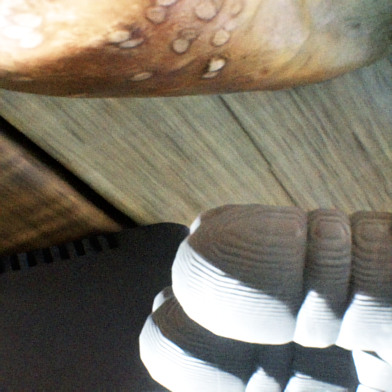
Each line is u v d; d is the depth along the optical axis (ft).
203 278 0.193
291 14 0.306
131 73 0.295
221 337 0.233
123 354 0.449
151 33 0.274
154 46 0.281
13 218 0.546
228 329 0.198
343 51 0.351
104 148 0.521
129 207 0.570
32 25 0.254
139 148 0.530
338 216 0.204
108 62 0.283
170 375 0.238
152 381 0.430
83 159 0.523
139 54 0.283
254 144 0.557
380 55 0.383
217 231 0.199
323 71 0.357
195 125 0.529
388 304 0.185
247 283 0.188
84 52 0.274
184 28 0.278
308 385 0.234
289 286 0.187
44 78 0.291
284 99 0.533
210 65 0.308
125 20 0.263
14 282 0.513
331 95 0.543
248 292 0.188
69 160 0.522
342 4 0.321
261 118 0.541
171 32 0.278
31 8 0.249
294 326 0.193
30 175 0.523
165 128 0.523
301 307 0.189
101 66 0.285
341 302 0.187
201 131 0.534
